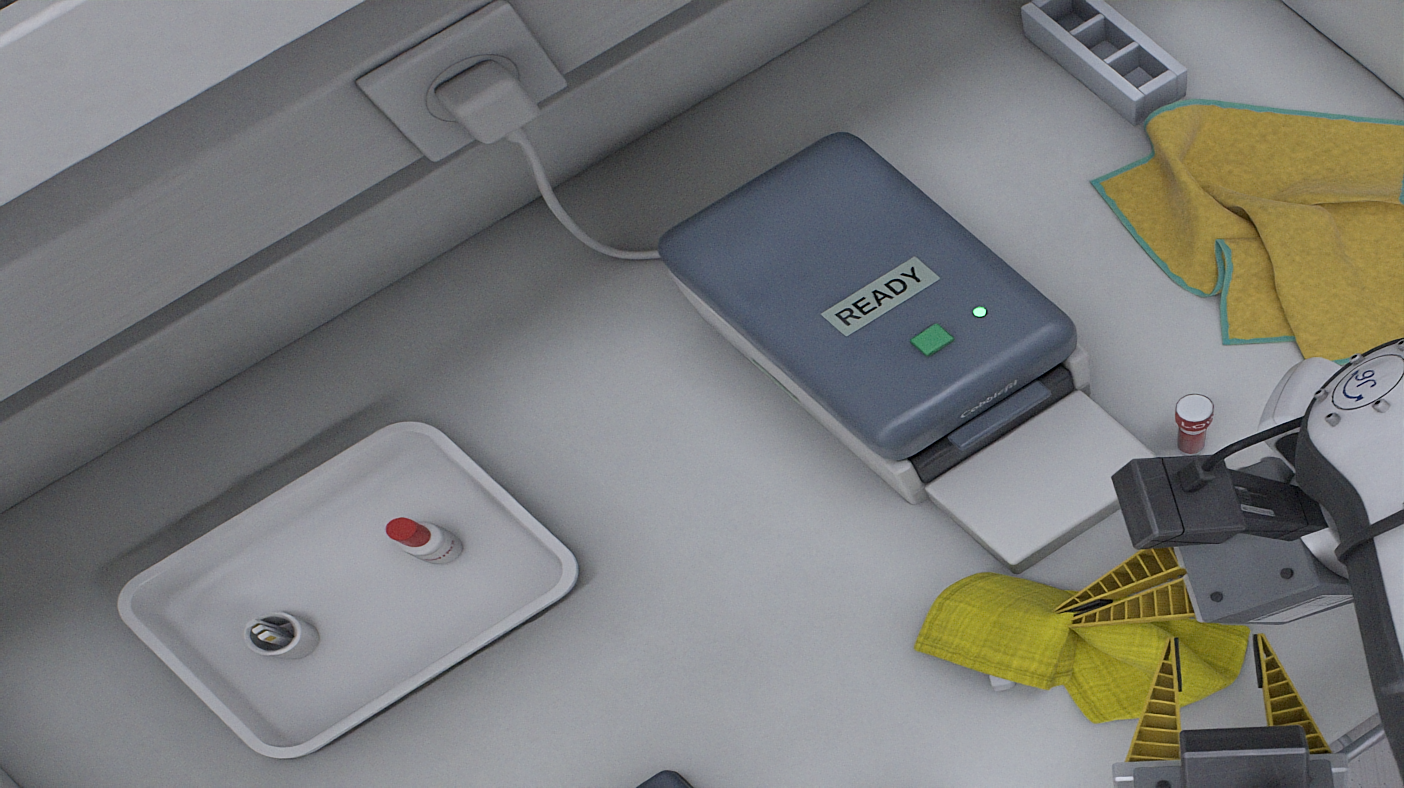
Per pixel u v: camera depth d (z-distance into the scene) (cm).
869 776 96.0
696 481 99.8
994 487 96.2
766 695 97.0
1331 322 101.0
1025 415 96.2
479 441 100.3
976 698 97.0
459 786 95.9
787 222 89.4
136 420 99.0
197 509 99.4
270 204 84.9
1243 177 103.5
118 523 99.2
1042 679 90.8
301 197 85.8
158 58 37.4
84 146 38.4
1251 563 80.6
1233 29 106.1
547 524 99.2
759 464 100.0
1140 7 106.4
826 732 96.6
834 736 96.5
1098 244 103.0
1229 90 105.2
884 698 97.0
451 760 96.2
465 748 96.4
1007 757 96.3
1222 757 58.7
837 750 96.4
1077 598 90.5
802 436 100.4
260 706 96.3
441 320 101.9
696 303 96.2
